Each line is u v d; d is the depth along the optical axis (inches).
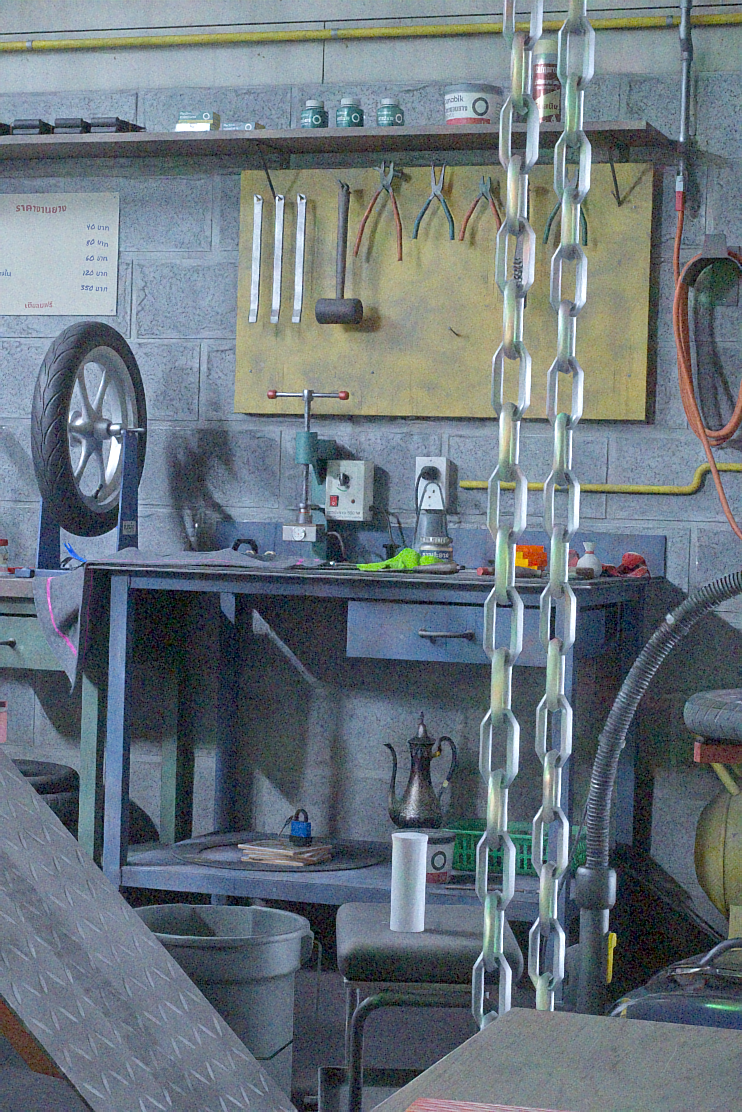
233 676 220.31
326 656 219.78
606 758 125.99
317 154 219.50
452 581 186.27
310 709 220.39
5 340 230.31
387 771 218.09
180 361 224.21
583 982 126.86
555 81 206.30
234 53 222.58
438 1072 30.26
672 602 209.18
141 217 225.36
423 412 215.04
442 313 214.34
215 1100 101.48
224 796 220.67
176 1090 99.56
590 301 209.87
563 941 41.09
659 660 125.27
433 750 216.53
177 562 194.40
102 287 226.54
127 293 225.90
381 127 207.44
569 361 40.87
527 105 37.42
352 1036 127.75
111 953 104.29
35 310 228.88
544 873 40.95
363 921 134.84
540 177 211.21
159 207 224.73
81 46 226.41
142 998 103.36
